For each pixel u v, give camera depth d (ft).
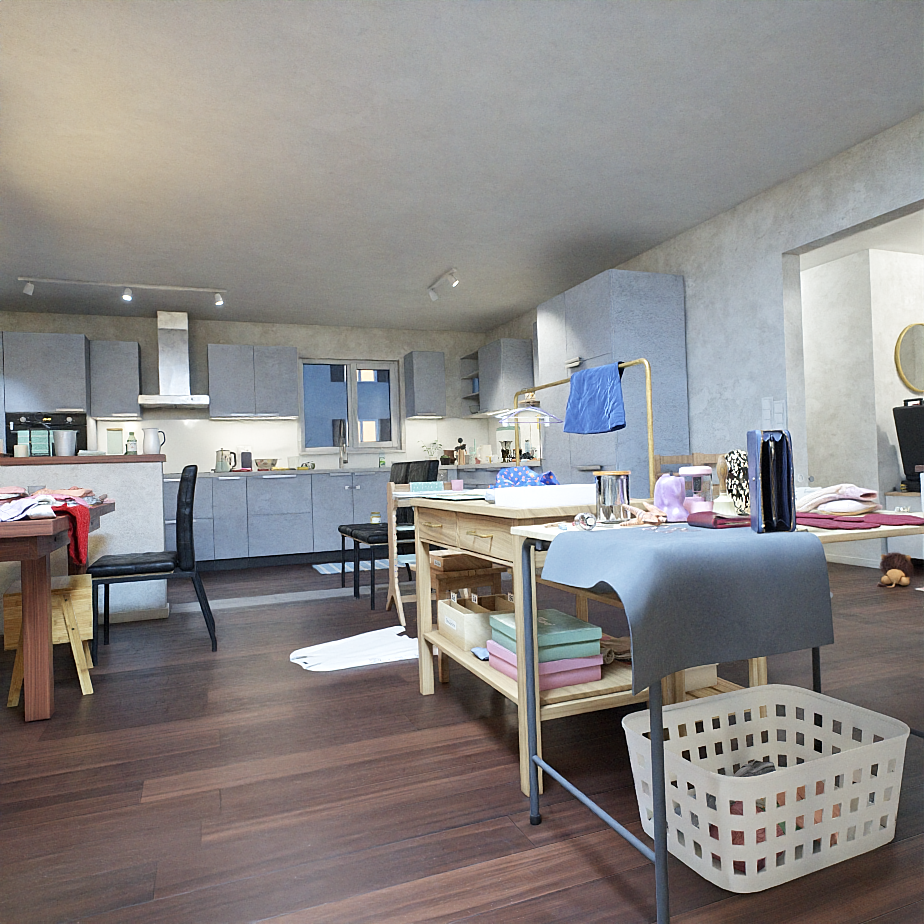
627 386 14.852
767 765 5.209
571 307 16.249
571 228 15.009
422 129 10.424
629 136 10.871
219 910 4.505
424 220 14.228
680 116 10.295
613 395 6.953
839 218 11.772
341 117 9.991
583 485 6.372
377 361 24.920
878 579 15.640
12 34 7.899
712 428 14.823
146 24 7.804
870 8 7.953
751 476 4.475
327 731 7.563
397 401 25.166
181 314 21.358
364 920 4.355
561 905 4.437
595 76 9.156
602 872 4.781
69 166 11.251
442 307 21.928
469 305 21.782
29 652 8.174
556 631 6.408
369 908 4.473
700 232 15.000
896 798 5.008
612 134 10.786
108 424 21.454
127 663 10.646
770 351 13.267
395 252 16.248
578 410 7.654
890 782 4.952
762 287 13.409
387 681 9.289
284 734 7.518
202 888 4.752
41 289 18.349
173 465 22.119
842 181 11.698
